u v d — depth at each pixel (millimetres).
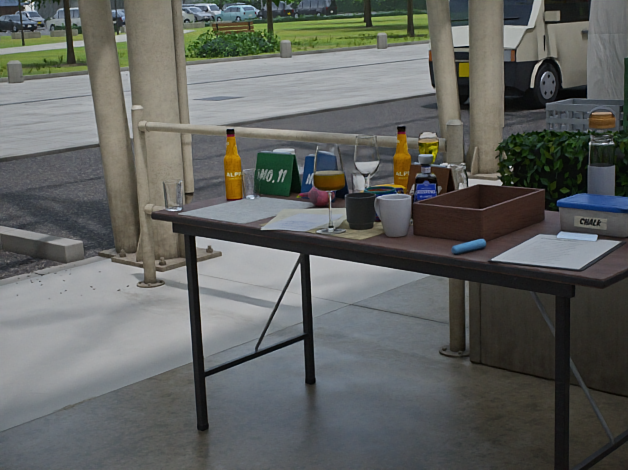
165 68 5371
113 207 5716
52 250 5749
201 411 3304
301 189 3347
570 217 2682
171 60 5400
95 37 5575
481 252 2525
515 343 3689
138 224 5748
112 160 5666
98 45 5581
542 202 2838
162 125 4842
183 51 5555
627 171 3354
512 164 3654
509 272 2400
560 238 2615
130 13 5310
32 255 5893
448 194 2848
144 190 5027
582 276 2278
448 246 2602
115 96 5635
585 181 3508
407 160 3206
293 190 3458
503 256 2458
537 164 3594
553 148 3525
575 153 3480
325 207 3178
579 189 3528
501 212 2673
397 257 2629
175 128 4781
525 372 3684
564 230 2705
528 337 3648
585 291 3466
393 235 2728
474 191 2950
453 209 2652
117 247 5759
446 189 2971
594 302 3451
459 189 2897
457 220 2650
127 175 5694
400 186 3122
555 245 2544
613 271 2299
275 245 2913
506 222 2698
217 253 5659
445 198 2838
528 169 3618
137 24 5302
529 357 3660
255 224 2972
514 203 2720
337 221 2935
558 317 2374
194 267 3214
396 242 2671
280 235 2874
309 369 3675
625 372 3423
